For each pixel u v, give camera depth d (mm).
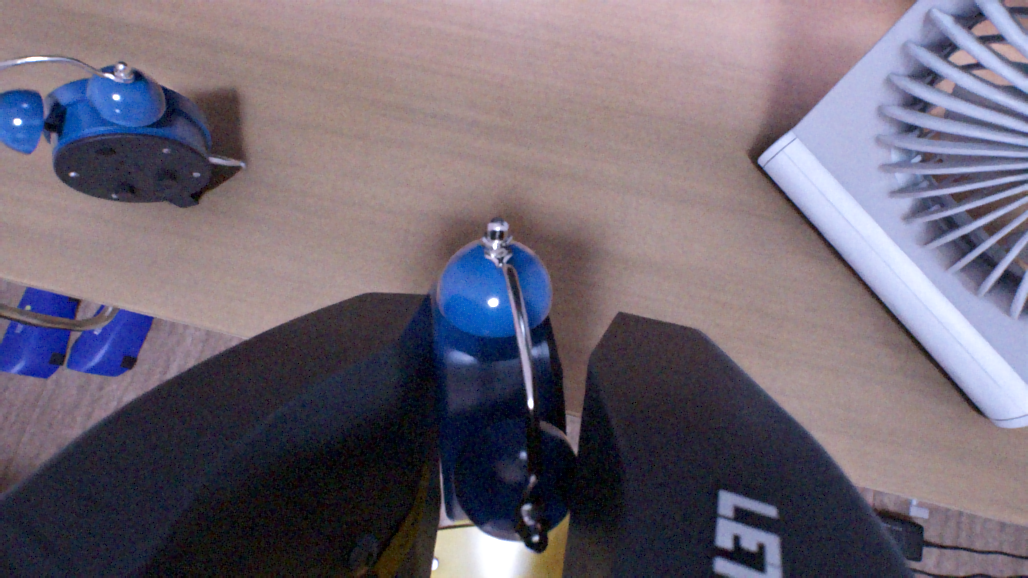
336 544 71
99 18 276
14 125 180
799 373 231
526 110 262
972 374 211
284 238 247
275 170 255
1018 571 883
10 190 254
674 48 270
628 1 276
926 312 214
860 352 233
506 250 96
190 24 275
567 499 91
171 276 243
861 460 223
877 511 906
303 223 249
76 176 206
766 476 50
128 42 272
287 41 272
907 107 178
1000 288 190
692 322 237
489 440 91
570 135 258
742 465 51
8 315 346
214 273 243
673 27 272
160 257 245
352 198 252
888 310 237
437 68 268
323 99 264
